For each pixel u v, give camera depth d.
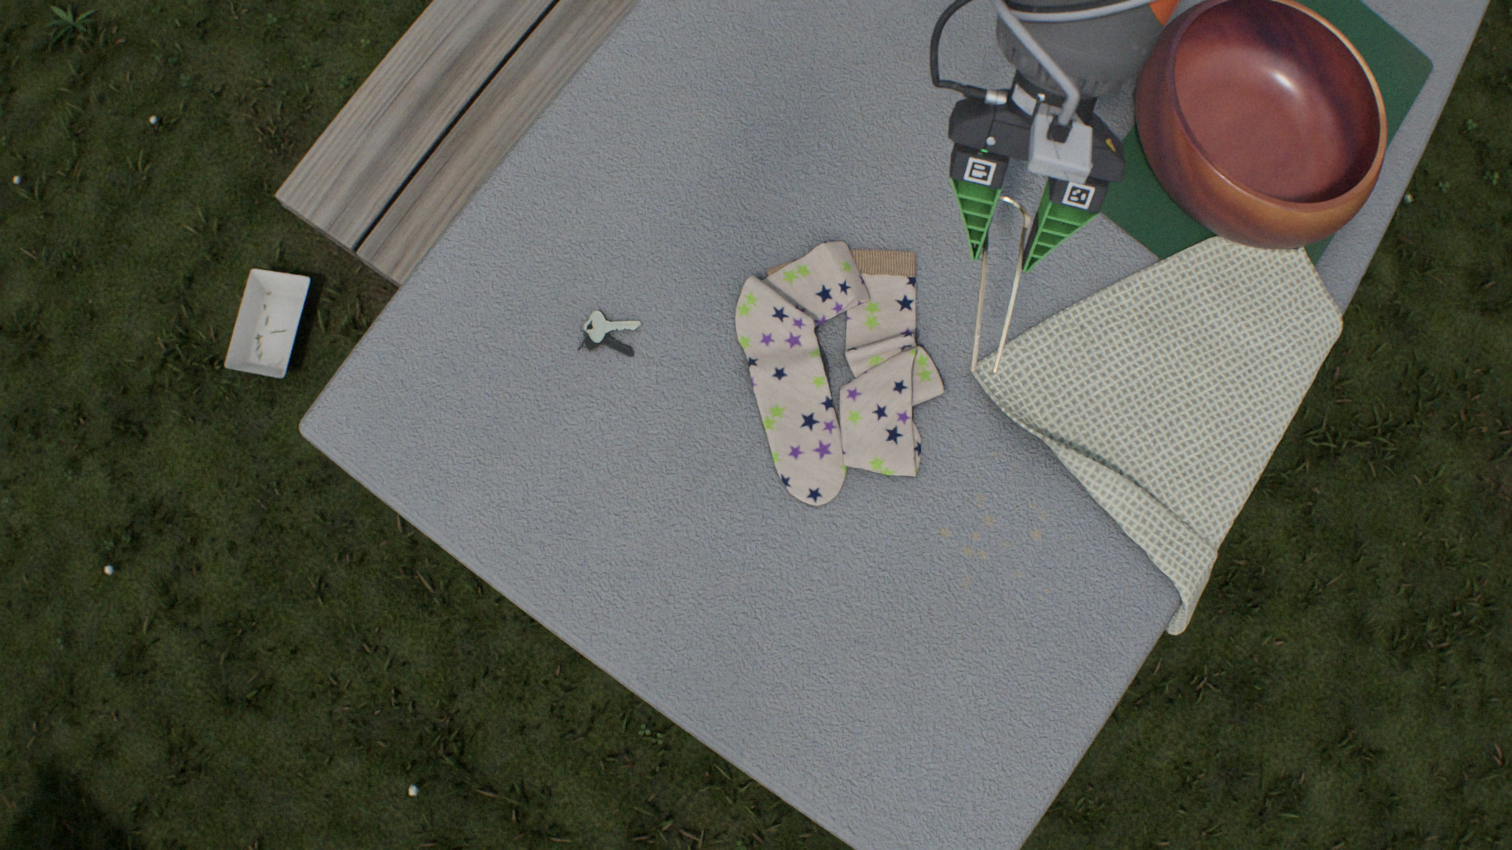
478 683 1.808
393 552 1.837
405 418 1.122
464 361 1.131
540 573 1.096
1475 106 1.982
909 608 1.088
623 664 1.081
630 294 1.141
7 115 1.996
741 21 1.193
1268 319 1.128
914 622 1.086
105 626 1.822
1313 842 1.751
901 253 1.143
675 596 1.091
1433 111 1.179
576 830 1.768
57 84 2.005
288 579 1.836
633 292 1.142
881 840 1.052
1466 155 1.962
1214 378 1.121
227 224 1.944
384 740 1.792
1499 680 1.792
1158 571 1.092
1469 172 1.956
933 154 1.165
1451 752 1.772
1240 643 1.810
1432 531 1.839
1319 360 1.127
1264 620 1.816
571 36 1.508
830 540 1.100
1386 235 1.932
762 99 1.177
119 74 2.004
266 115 1.980
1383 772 1.769
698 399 1.123
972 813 1.055
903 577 1.093
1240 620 1.817
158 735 1.791
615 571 1.096
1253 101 1.160
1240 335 1.128
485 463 1.114
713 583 1.093
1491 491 1.850
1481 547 1.833
